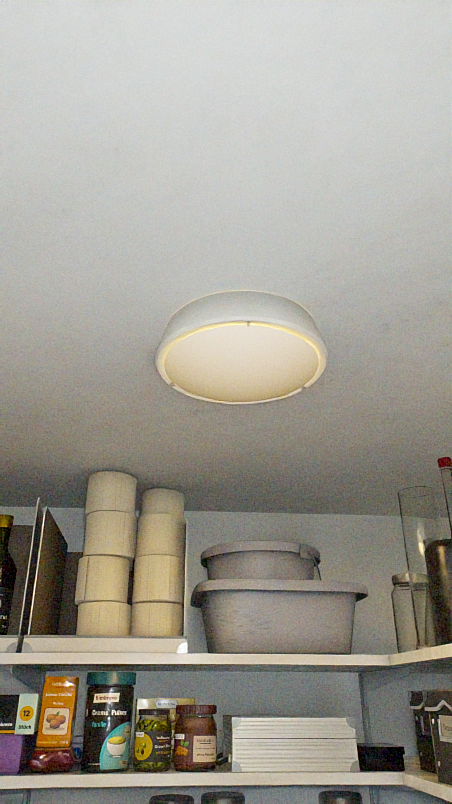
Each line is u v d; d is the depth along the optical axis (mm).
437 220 678
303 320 799
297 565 1381
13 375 1004
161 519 1355
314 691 1557
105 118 560
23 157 601
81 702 1502
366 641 1620
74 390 1053
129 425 1188
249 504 1673
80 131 573
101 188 636
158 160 603
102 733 1164
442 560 1053
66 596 1581
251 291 793
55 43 498
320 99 542
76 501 1648
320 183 630
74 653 1201
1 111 554
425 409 1121
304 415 1145
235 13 476
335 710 1542
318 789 1466
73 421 1171
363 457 1344
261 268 753
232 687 1544
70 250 724
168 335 807
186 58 508
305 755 1175
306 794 1460
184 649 1226
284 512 1744
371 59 509
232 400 921
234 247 718
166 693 1526
